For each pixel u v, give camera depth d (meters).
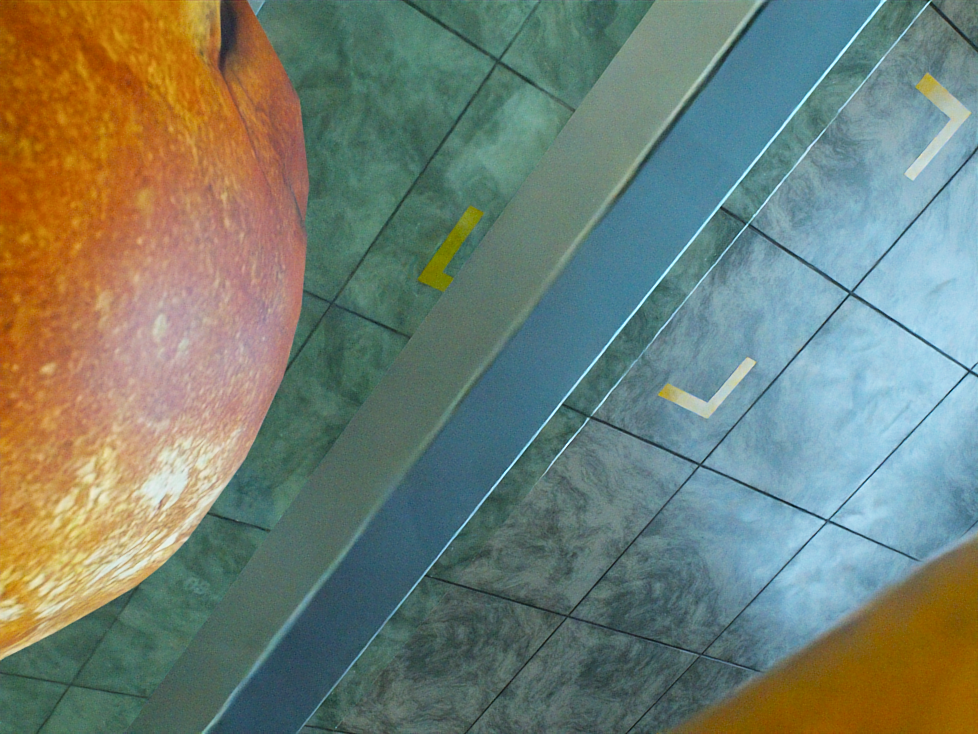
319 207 1.221
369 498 0.204
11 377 0.088
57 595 0.107
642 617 1.857
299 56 1.116
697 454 1.665
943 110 1.436
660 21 0.185
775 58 0.174
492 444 0.202
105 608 1.454
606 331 0.195
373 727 1.788
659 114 0.177
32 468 0.093
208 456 0.115
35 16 0.086
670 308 1.478
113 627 1.477
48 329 0.088
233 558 1.477
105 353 0.093
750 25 0.169
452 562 1.624
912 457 1.849
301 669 0.220
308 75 1.131
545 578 1.715
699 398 1.597
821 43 0.175
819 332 1.600
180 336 0.100
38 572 0.101
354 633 0.219
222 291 0.103
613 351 1.489
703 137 0.178
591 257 0.184
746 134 0.180
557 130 1.264
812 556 1.919
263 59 0.116
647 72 0.183
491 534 1.617
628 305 0.193
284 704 0.224
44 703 1.516
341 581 0.209
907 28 1.343
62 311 0.089
